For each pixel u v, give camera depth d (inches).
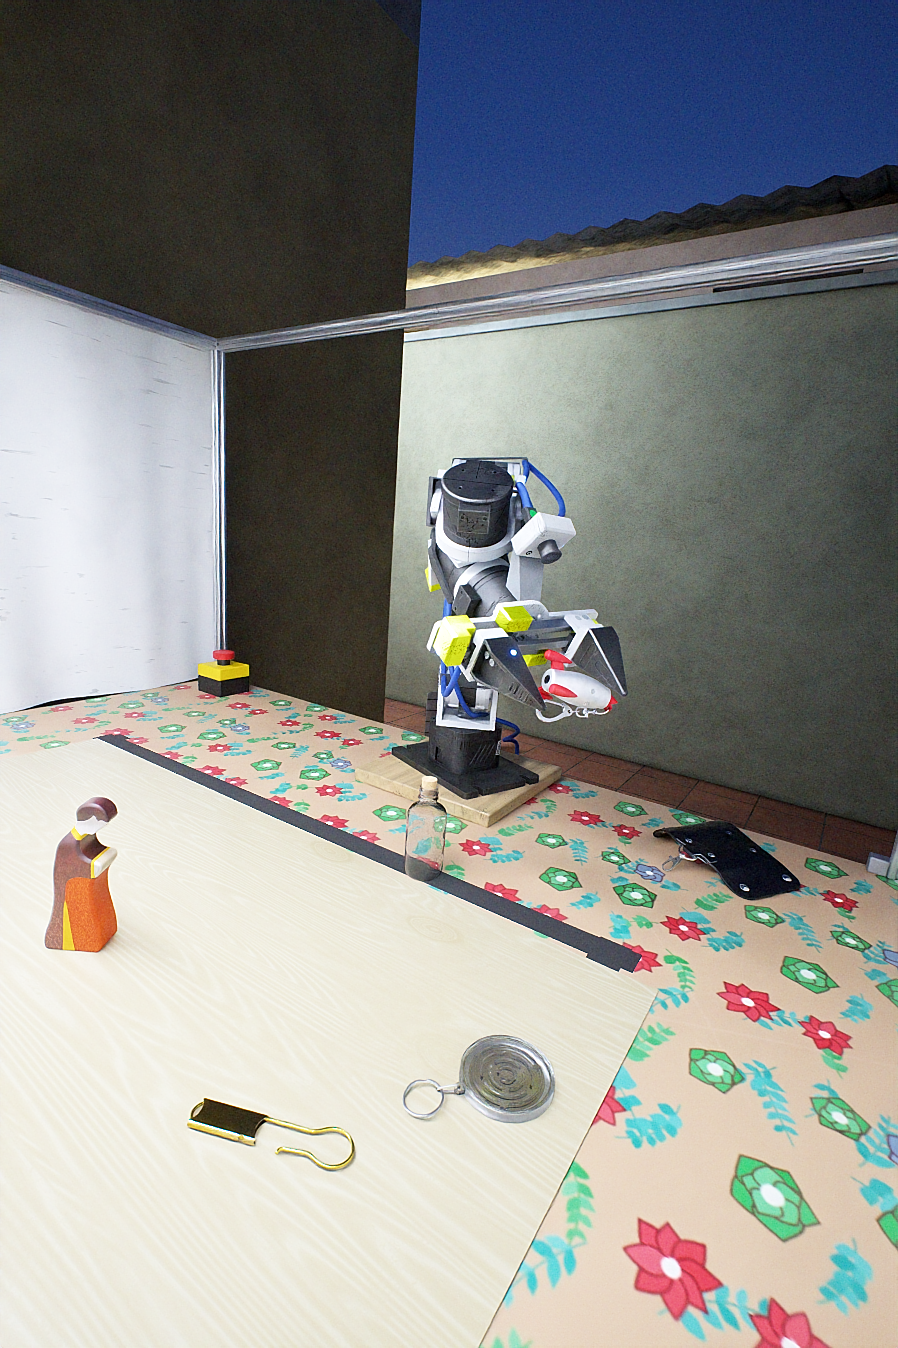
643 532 131.64
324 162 75.98
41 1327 10.24
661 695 134.75
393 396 93.89
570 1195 13.00
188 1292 10.85
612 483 133.68
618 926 22.30
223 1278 11.08
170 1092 14.55
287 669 86.65
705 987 19.53
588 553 138.97
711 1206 13.00
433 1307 10.90
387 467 95.79
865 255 24.45
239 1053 15.75
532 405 140.97
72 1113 13.87
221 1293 10.87
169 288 63.51
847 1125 15.12
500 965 19.72
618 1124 14.68
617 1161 13.80
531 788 32.35
